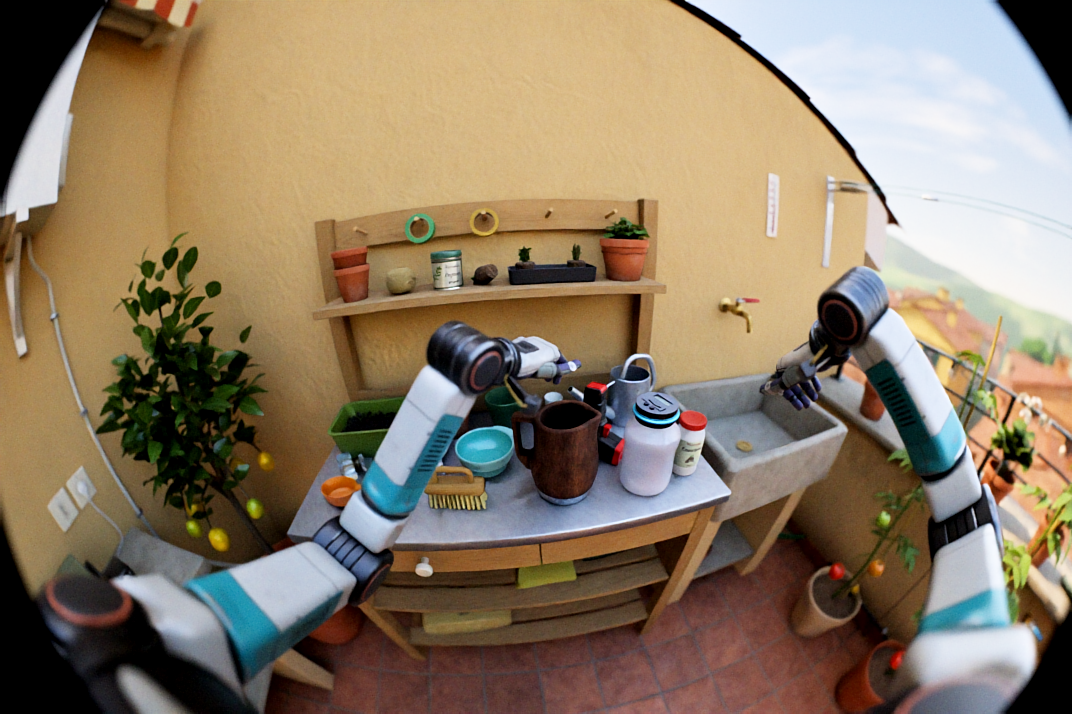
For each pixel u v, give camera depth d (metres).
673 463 0.640
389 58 0.528
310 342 0.797
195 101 0.361
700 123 0.722
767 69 0.692
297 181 0.614
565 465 0.532
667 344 0.991
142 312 0.448
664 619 0.971
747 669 0.685
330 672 0.650
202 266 0.612
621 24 0.569
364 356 0.847
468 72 0.592
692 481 0.616
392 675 0.718
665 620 0.966
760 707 0.522
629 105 0.685
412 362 0.880
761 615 0.883
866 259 1.061
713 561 1.020
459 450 0.681
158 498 0.437
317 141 0.583
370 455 0.687
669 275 0.901
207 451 0.489
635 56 0.620
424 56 0.548
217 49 0.297
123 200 0.273
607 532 0.544
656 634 0.915
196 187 0.503
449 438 0.367
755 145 0.762
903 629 0.422
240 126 0.481
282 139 0.549
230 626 0.095
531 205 0.743
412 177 0.686
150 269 0.300
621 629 0.955
